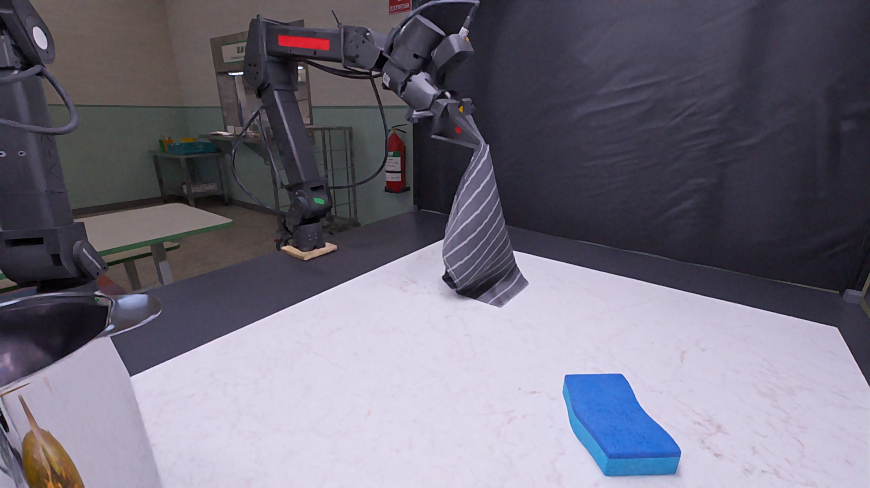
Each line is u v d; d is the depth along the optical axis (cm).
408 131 289.4
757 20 62.7
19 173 43.3
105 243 143.2
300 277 68.9
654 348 48.8
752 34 63.5
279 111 71.4
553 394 40.6
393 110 292.5
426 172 114.0
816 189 63.6
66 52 391.0
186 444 34.1
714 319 56.0
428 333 51.6
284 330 52.0
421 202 118.1
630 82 76.2
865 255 60.7
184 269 281.5
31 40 41.5
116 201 449.4
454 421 36.9
